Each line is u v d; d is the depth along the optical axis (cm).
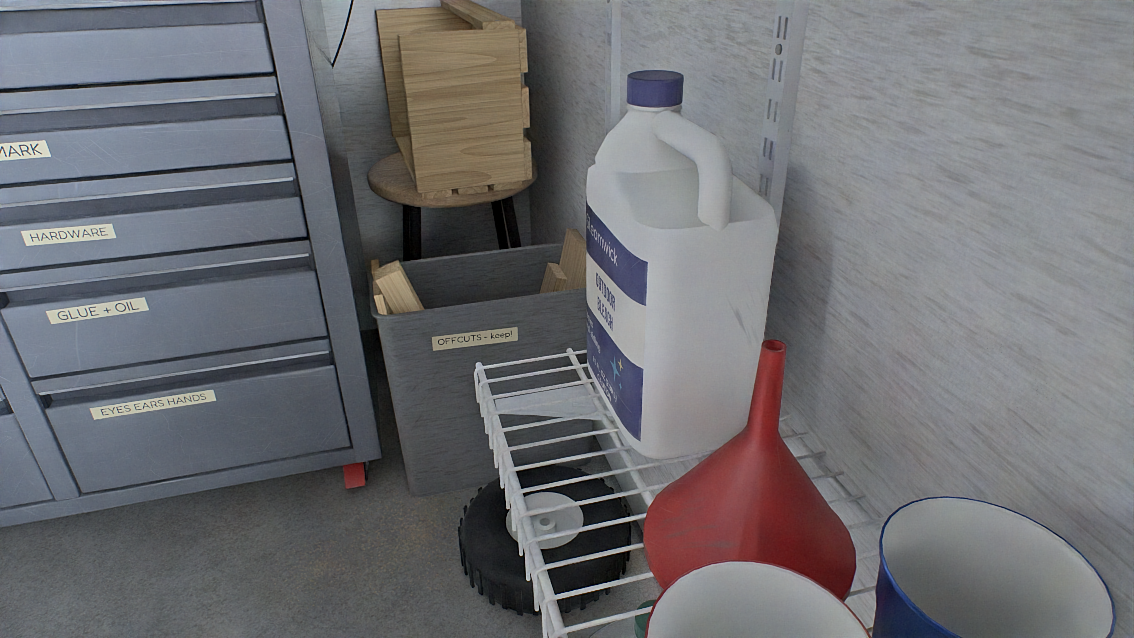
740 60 65.4
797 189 59.4
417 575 107.7
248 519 118.3
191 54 82.9
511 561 99.7
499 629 99.3
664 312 50.1
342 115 149.6
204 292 96.0
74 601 104.4
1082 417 37.0
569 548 102.0
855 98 50.7
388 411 143.8
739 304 51.2
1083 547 38.0
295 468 112.3
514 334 110.9
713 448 57.4
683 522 46.1
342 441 112.5
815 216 57.5
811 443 62.9
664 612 31.3
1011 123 38.6
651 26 84.2
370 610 102.3
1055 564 33.9
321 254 97.6
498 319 108.9
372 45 145.0
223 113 88.6
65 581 107.6
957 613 38.4
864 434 55.3
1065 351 37.4
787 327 64.1
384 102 150.6
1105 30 33.1
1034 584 35.1
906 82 45.7
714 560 44.0
